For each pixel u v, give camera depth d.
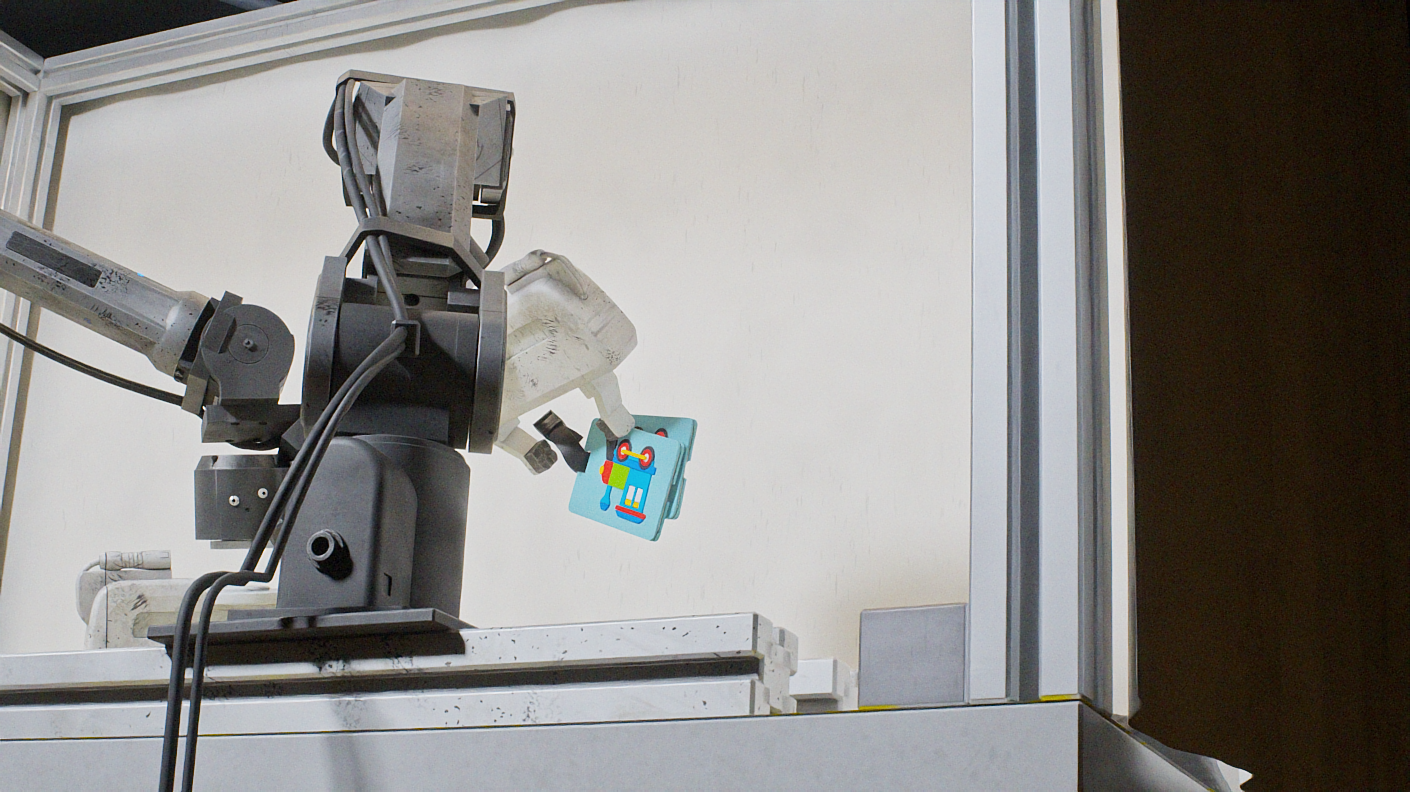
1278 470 1.026
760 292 1.971
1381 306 1.383
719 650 0.806
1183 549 0.839
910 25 1.990
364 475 0.904
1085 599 0.744
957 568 1.798
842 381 1.911
